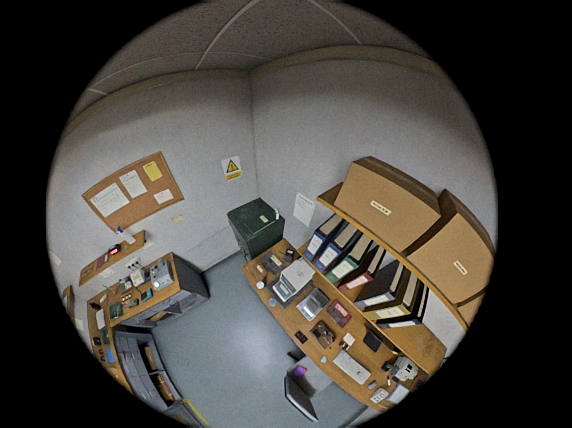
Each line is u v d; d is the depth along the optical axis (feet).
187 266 5.025
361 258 1.779
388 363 1.615
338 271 2.013
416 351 0.885
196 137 2.733
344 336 2.680
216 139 3.105
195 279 5.055
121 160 1.757
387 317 1.341
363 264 1.923
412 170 1.132
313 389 1.974
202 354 3.507
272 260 4.610
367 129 1.386
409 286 1.272
